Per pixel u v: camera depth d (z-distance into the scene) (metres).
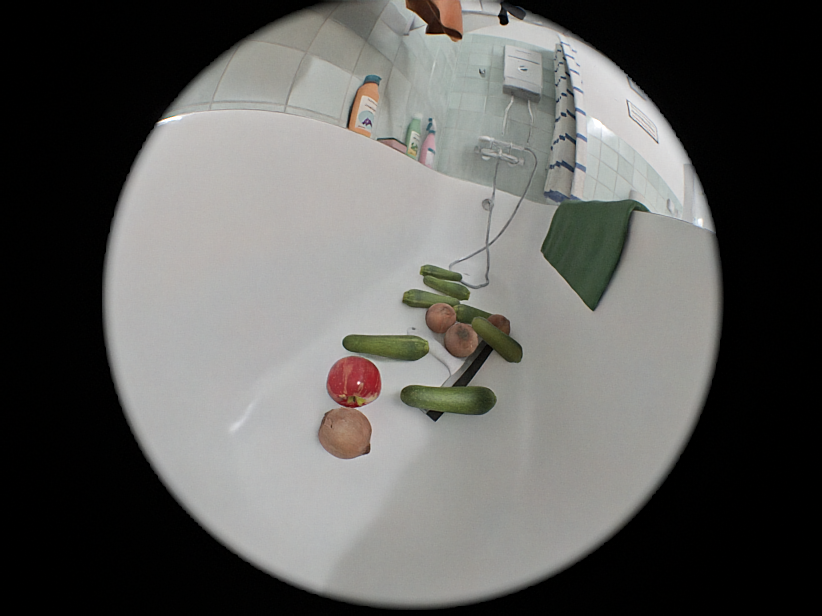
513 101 0.470
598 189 0.508
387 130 0.400
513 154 0.669
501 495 0.130
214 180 0.086
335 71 0.135
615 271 0.171
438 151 0.802
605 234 0.193
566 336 0.276
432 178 0.688
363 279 0.478
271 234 0.207
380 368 0.327
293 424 0.192
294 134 0.154
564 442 0.137
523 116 0.507
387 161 0.395
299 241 0.263
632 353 0.099
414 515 0.114
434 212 0.819
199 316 0.115
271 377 0.230
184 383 0.075
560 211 0.404
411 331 0.400
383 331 0.412
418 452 0.203
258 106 0.088
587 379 0.169
